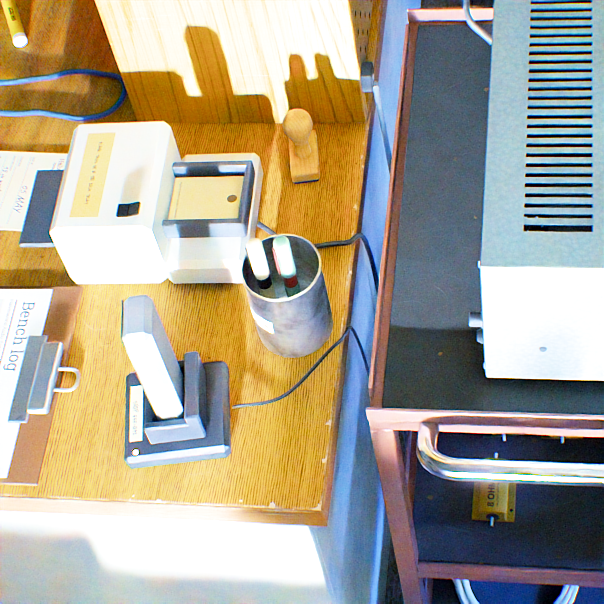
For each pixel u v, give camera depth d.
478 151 1.359
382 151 1.760
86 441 1.297
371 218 1.664
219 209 1.372
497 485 1.484
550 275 1.058
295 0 1.342
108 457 1.284
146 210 1.328
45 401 1.314
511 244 1.067
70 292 1.398
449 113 1.393
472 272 1.276
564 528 1.471
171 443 1.258
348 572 1.553
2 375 1.348
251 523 1.293
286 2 1.345
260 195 1.442
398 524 1.375
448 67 1.429
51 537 1.377
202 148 1.492
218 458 1.267
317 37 1.381
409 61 1.446
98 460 1.284
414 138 1.380
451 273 1.278
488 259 1.062
